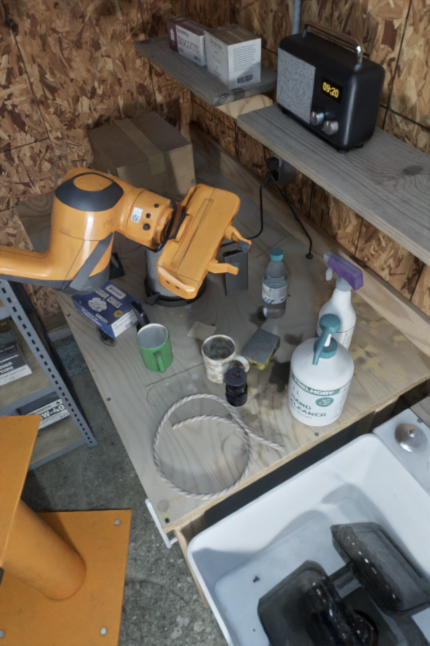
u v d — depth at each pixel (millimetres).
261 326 1206
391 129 953
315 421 984
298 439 988
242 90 1145
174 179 1522
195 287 714
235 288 1274
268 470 962
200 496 907
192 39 1244
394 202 798
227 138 1609
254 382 1091
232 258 1189
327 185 860
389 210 784
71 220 657
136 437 1013
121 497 1835
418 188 821
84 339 1212
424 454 991
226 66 1121
